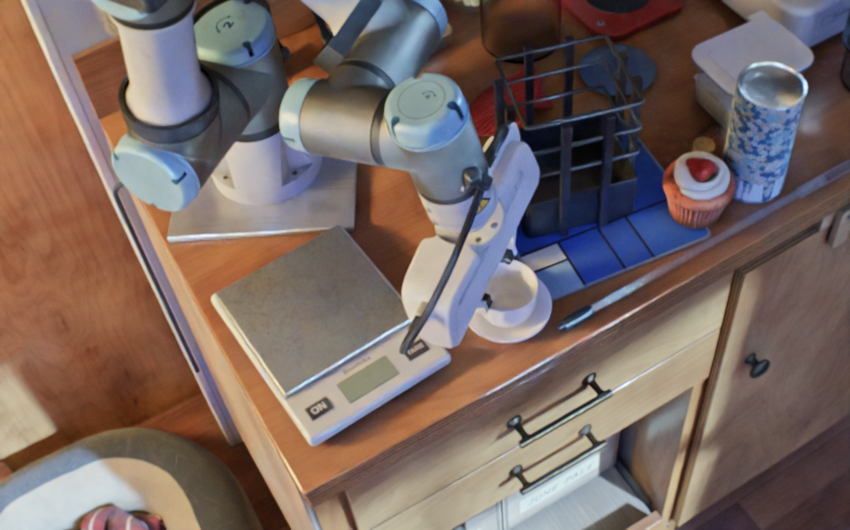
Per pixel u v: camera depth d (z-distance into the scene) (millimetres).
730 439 1563
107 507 1790
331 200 1183
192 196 1015
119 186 1236
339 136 855
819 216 1161
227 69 1046
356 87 866
